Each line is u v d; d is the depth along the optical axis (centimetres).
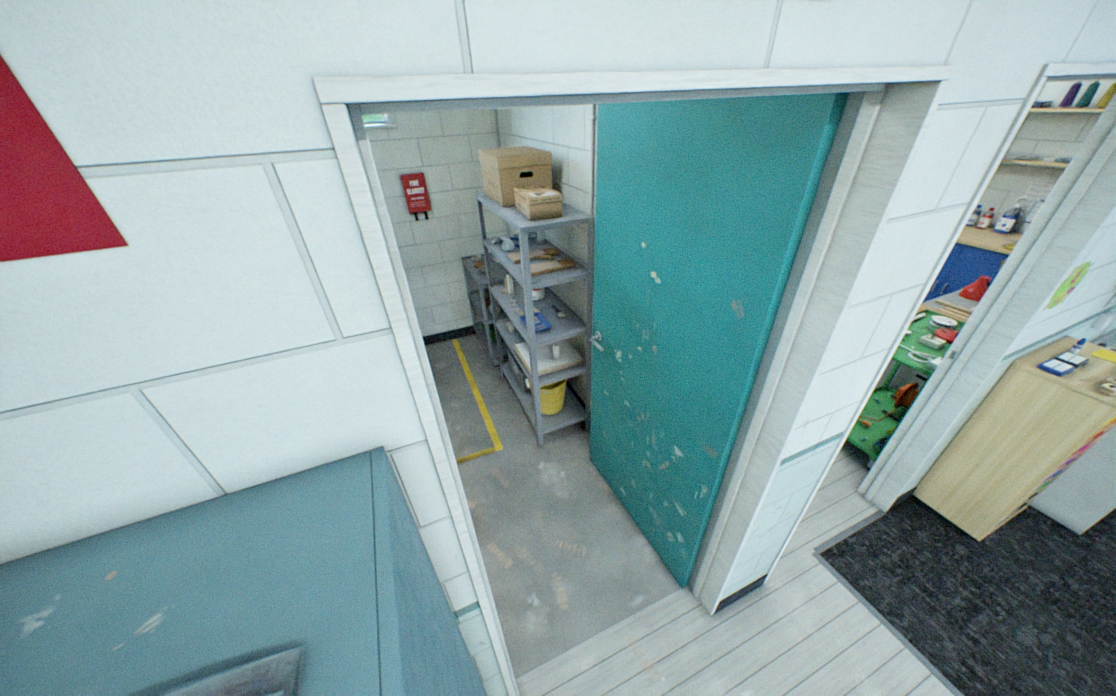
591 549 206.5
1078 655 162.2
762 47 49.3
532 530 216.6
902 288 96.3
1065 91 302.6
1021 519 212.8
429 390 63.9
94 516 45.1
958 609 177.7
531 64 40.0
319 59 33.4
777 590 186.8
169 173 33.2
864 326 98.3
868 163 76.7
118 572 42.1
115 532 46.1
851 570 193.4
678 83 46.4
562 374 244.2
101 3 27.5
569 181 220.3
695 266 121.6
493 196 228.9
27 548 43.9
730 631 173.3
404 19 34.3
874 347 106.9
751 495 132.2
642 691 157.0
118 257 34.6
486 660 107.5
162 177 33.2
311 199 38.2
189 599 39.5
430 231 331.9
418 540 65.0
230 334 41.3
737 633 172.6
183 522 46.9
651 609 181.7
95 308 35.7
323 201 38.7
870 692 154.5
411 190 306.7
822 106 77.7
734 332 114.4
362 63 34.7
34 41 27.1
